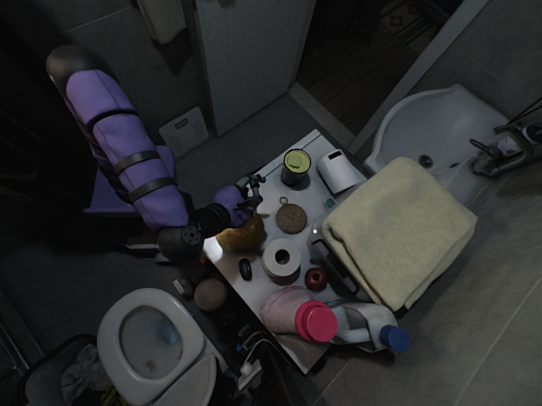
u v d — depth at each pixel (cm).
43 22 82.1
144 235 134.6
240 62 139.3
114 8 91.1
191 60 129.7
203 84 148.7
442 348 46.8
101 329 103.2
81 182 85.3
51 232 153.9
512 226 62.6
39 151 68.6
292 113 199.7
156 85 126.9
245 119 193.3
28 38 82.6
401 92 132.9
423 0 247.4
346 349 71.0
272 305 60.2
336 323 39.0
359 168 190.8
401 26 243.4
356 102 210.2
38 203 134.7
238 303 152.7
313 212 83.8
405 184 61.6
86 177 88.1
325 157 80.5
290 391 50.9
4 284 143.4
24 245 150.3
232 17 113.3
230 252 76.9
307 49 222.6
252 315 151.5
